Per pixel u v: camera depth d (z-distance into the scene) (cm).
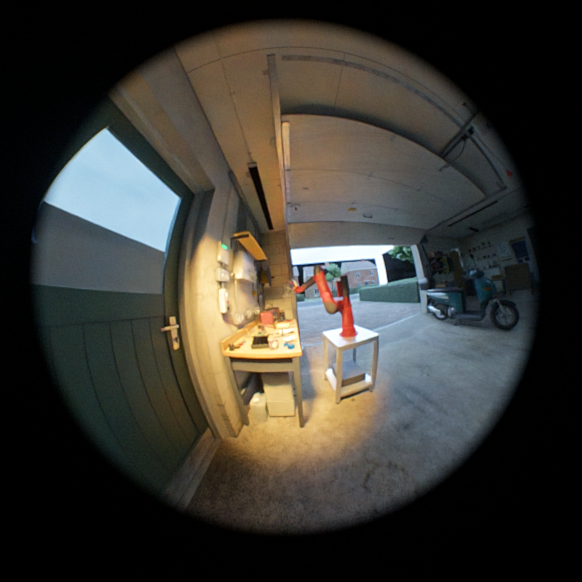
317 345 235.7
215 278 79.1
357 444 31.3
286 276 241.7
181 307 56.7
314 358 181.2
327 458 27.4
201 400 46.6
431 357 75.7
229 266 103.5
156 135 19.9
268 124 56.1
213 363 57.2
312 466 23.9
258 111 44.0
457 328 87.7
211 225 74.5
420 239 218.0
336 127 49.8
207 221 69.4
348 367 103.8
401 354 113.5
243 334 106.6
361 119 44.5
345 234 222.3
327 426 52.8
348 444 33.4
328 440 40.3
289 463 27.1
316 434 47.3
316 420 60.9
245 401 76.8
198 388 48.2
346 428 46.5
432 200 97.4
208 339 59.6
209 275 71.9
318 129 53.5
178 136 27.4
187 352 52.4
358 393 80.2
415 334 145.1
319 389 102.3
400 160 62.4
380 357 129.1
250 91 28.5
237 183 108.1
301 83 25.2
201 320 59.6
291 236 224.1
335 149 70.3
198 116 31.6
